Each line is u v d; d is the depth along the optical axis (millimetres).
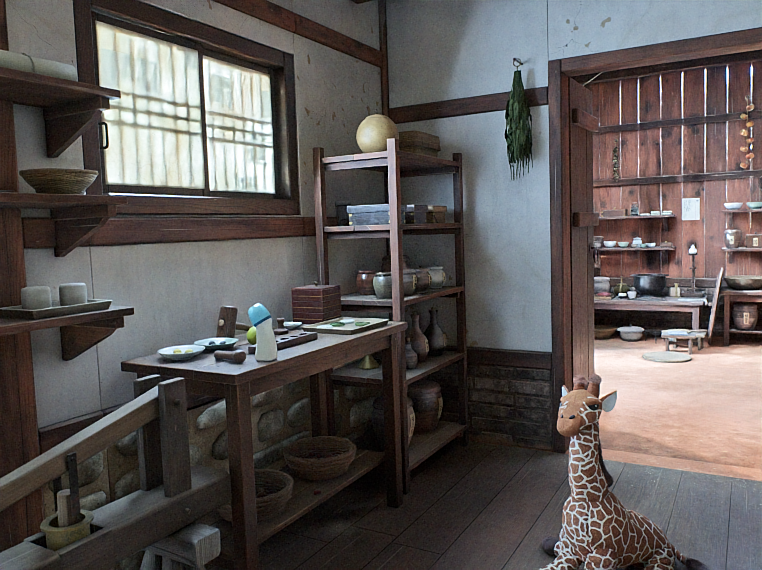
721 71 6366
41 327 1631
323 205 3019
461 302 3469
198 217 2466
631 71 6719
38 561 1406
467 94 3468
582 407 2006
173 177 2411
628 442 3498
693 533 2455
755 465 3105
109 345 2137
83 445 1541
